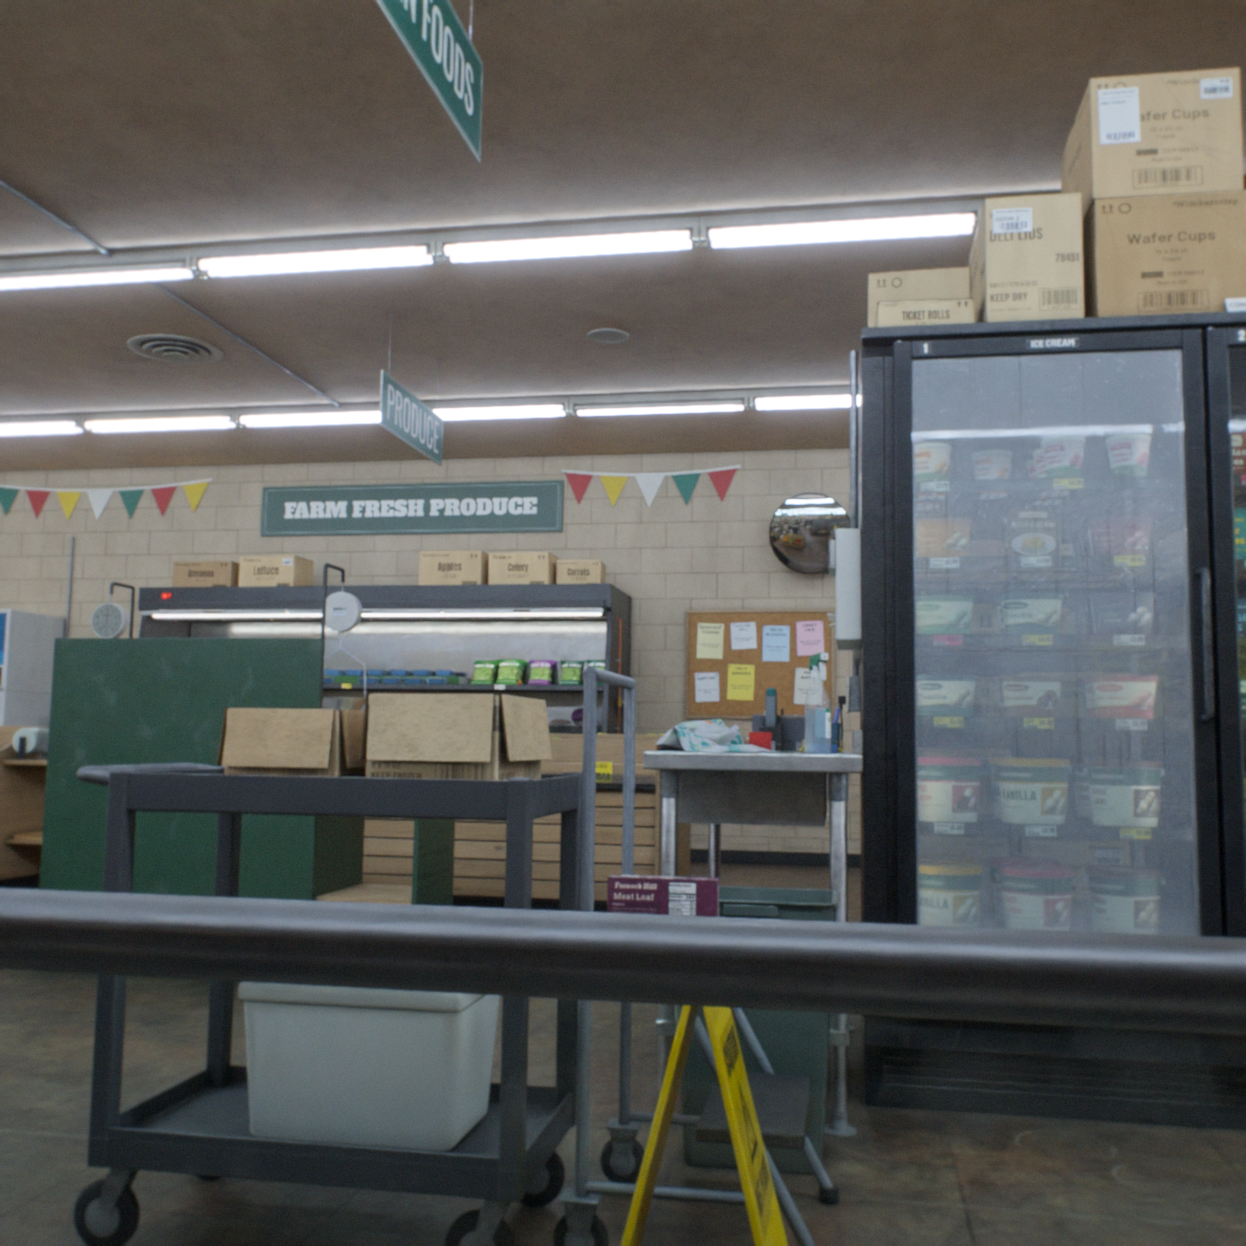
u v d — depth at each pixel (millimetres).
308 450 9904
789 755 3016
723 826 9438
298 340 7141
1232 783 2997
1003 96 4339
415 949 310
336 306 6565
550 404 8247
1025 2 3788
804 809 3325
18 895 342
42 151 4857
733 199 5197
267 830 4695
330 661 10000
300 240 5695
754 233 5316
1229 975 277
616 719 9106
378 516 10181
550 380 7867
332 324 6854
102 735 4858
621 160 4861
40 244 5786
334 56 4146
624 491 9850
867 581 3259
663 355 7321
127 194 5234
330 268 5766
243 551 10384
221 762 2313
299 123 4604
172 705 4818
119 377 7940
